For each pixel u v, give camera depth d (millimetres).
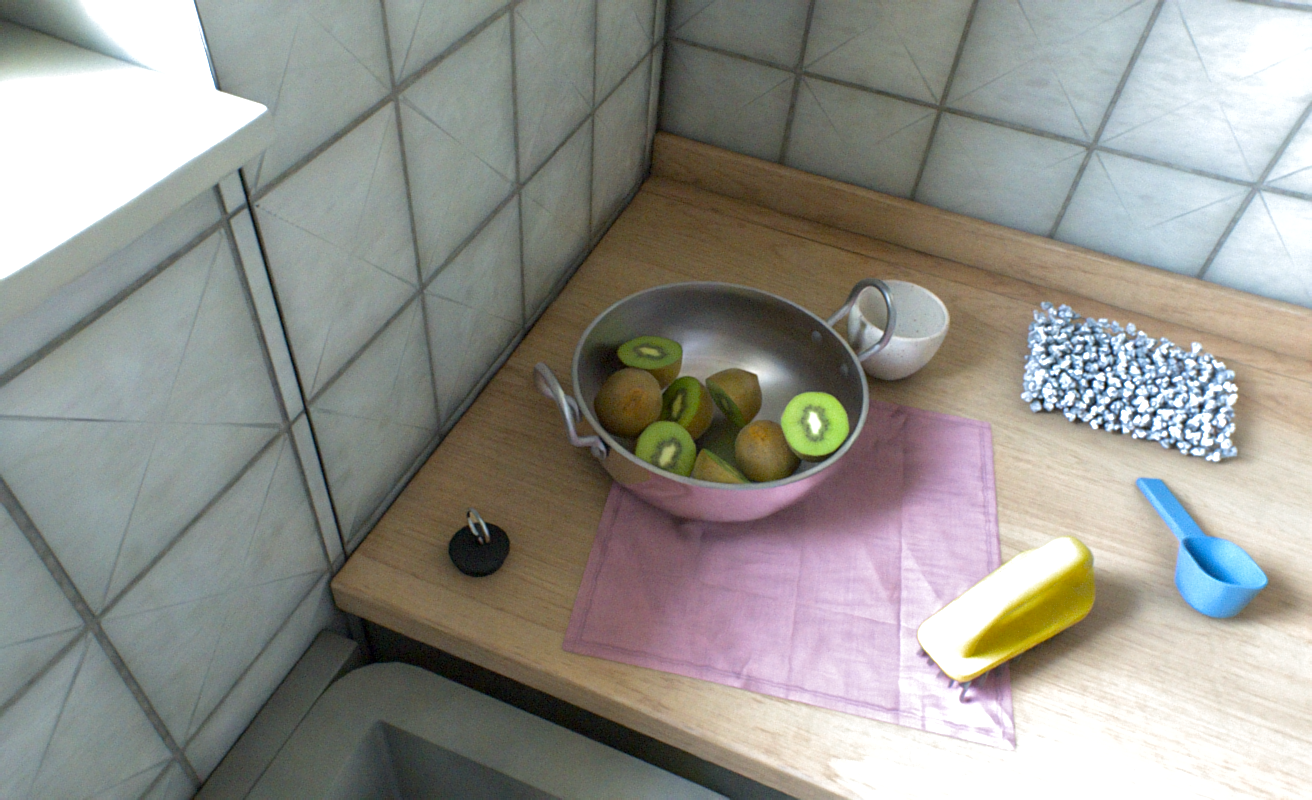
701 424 779
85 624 471
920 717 649
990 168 972
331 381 608
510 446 788
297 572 641
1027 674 681
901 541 755
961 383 897
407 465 747
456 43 621
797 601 705
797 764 618
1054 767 634
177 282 451
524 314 881
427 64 597
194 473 507
